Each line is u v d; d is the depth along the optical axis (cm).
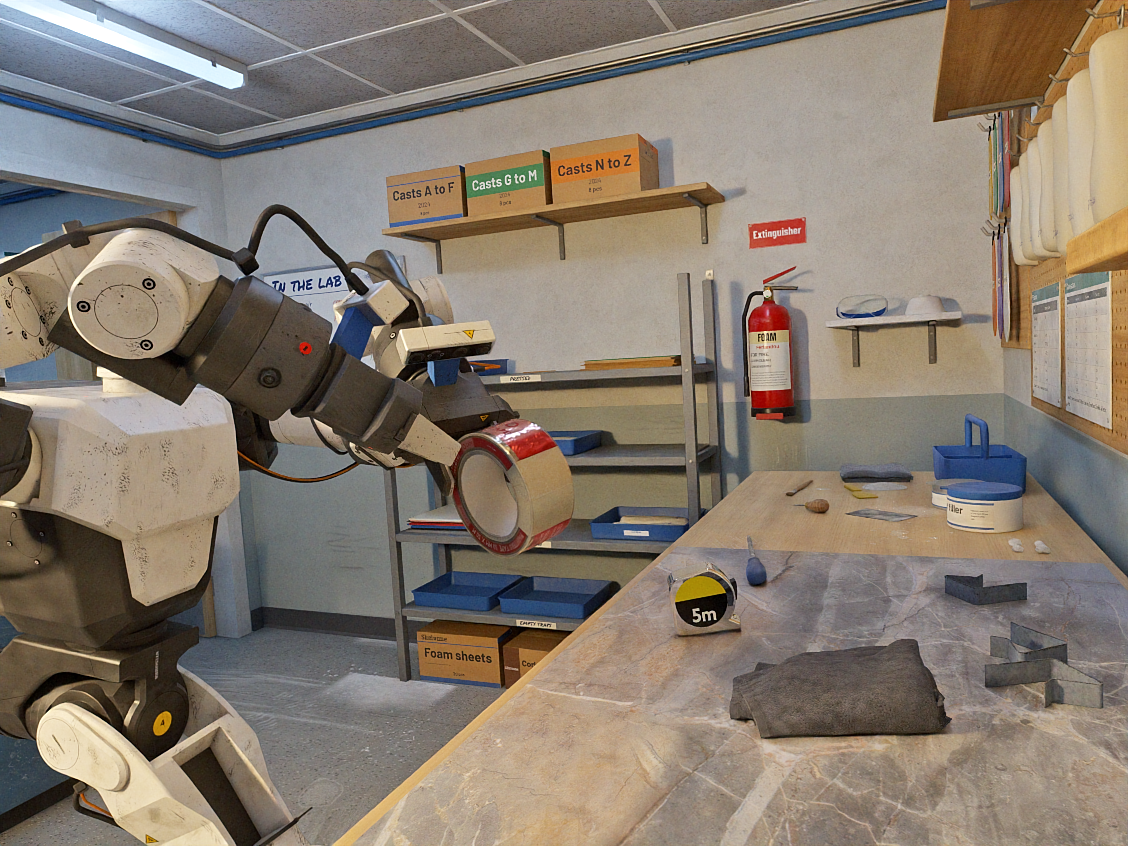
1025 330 198.9
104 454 87.3
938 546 129.6
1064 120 123.4
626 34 284.8
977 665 81.6
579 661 89.1
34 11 224.5
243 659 349.6
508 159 287.9
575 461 275.2
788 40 271.6
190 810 93.6
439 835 57.6
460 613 300.7
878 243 266.7
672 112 289.7
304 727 278.5
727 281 287.8
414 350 71.9
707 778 63.1
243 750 104.1
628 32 283.1
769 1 264.7
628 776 64.1
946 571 115.0
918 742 66.8
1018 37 137.6
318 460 370.8
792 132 274.0
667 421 301.9
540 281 317.1
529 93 307.1
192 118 347.6
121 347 50.1
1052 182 136.9
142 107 330.1
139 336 50.1
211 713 108.1
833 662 76.6
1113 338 112.5
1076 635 88.0
